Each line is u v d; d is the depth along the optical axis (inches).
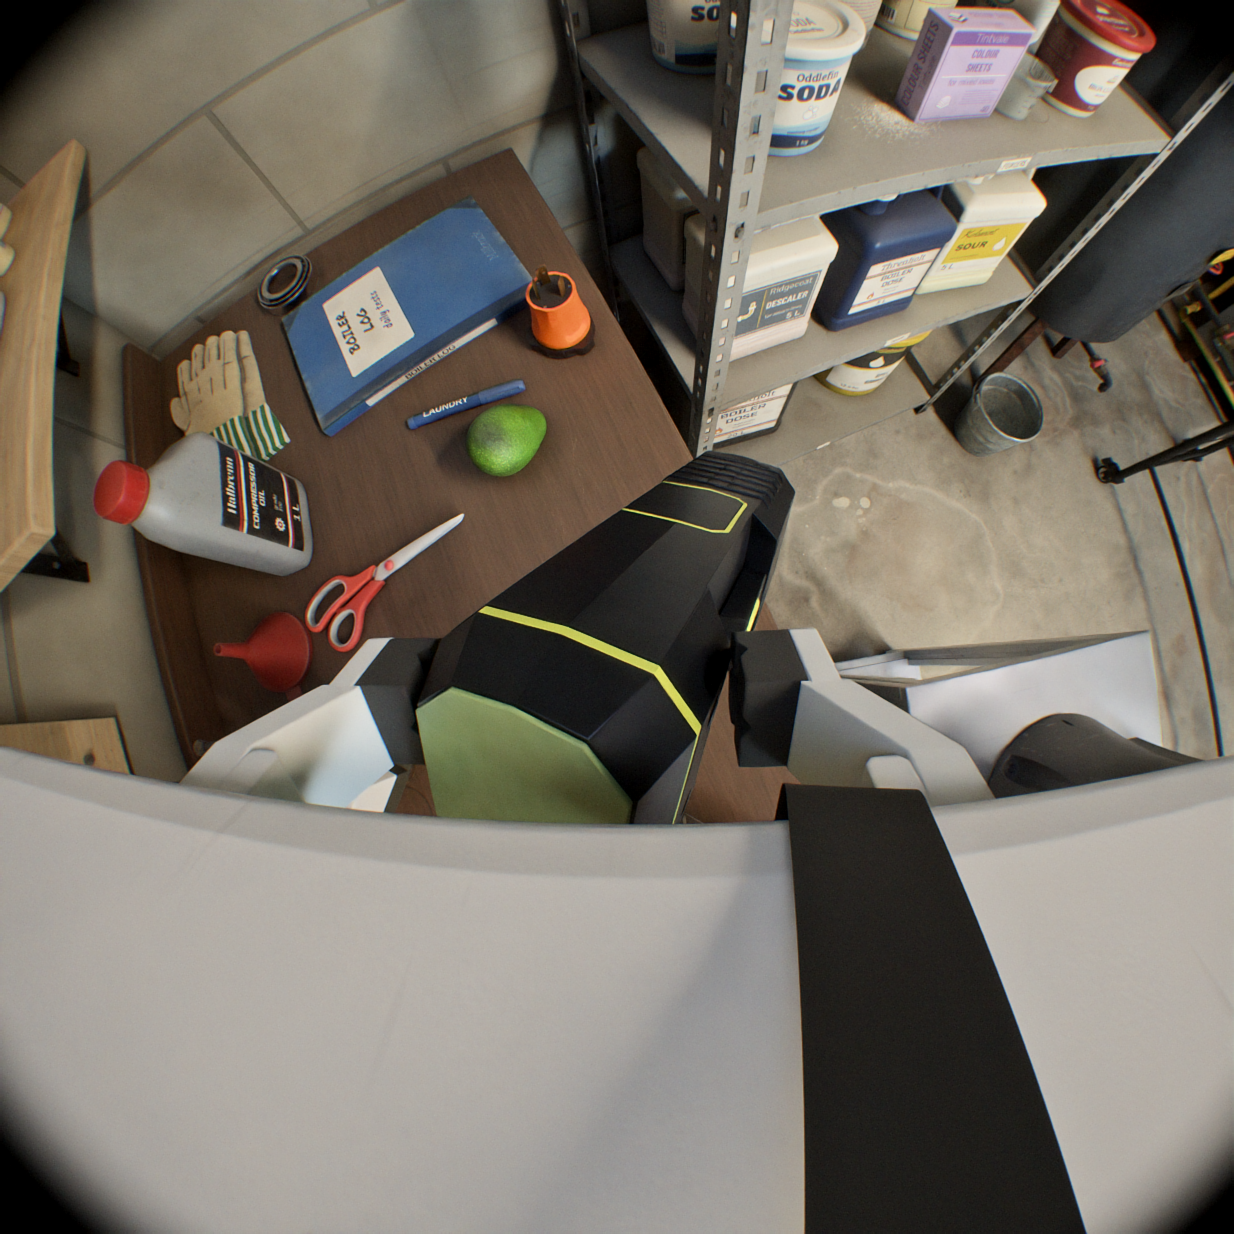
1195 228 22.86
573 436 19.73
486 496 19.72
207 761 2.26
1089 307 35.53
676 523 4.64
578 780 2.57
